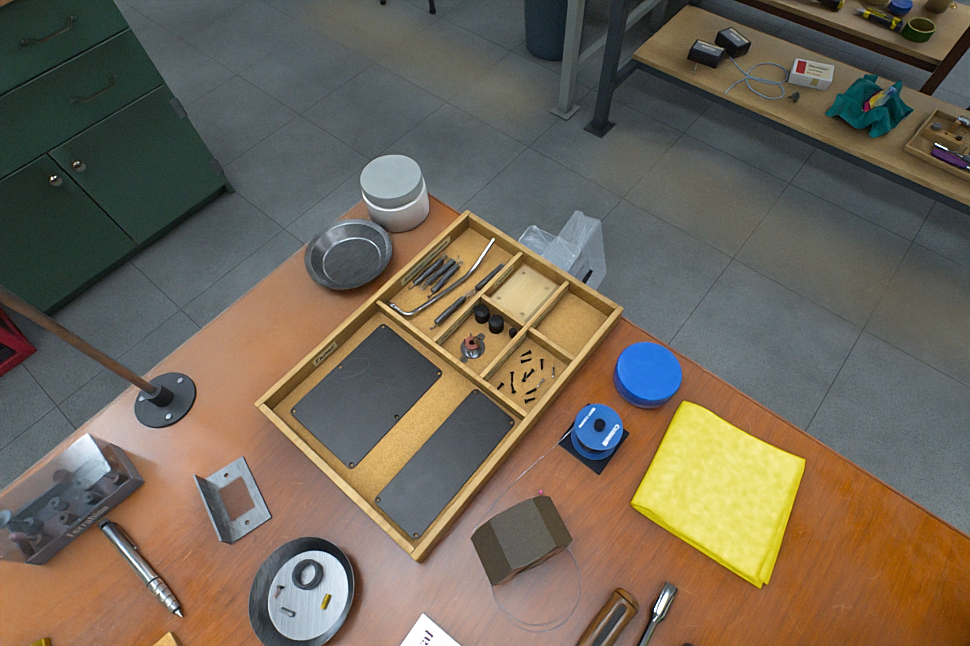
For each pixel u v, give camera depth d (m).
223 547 0.539
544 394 0.580
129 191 1.527
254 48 2.236
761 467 0.554
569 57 1.776
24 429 1.418
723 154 1.843
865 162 1.584
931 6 1.896
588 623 0.496
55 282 1.506
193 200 1.701
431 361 0.630
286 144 1.937
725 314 1.526
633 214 1.722
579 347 0.633
